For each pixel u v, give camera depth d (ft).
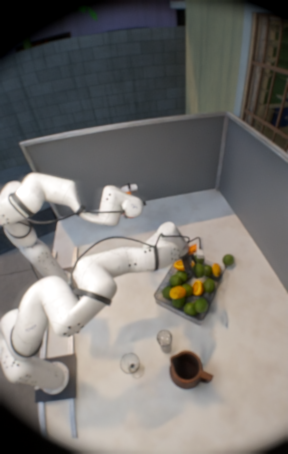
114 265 1.919
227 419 2.271
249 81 4.095
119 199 2.410
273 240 3.521
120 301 3.421
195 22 5.491
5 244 8.375
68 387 2.492
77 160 4.055
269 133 9.437
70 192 2.212
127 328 3.117
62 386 2.479
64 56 9.805
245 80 4.112
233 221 4.583
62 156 3.919
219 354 2.815
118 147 4.080
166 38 10.381
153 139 4.135
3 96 10.186
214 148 4.597
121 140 3.996
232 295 3.415
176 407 2.399
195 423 2.265
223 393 2.480
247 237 4.253
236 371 2.650
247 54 3.753
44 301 1.710
